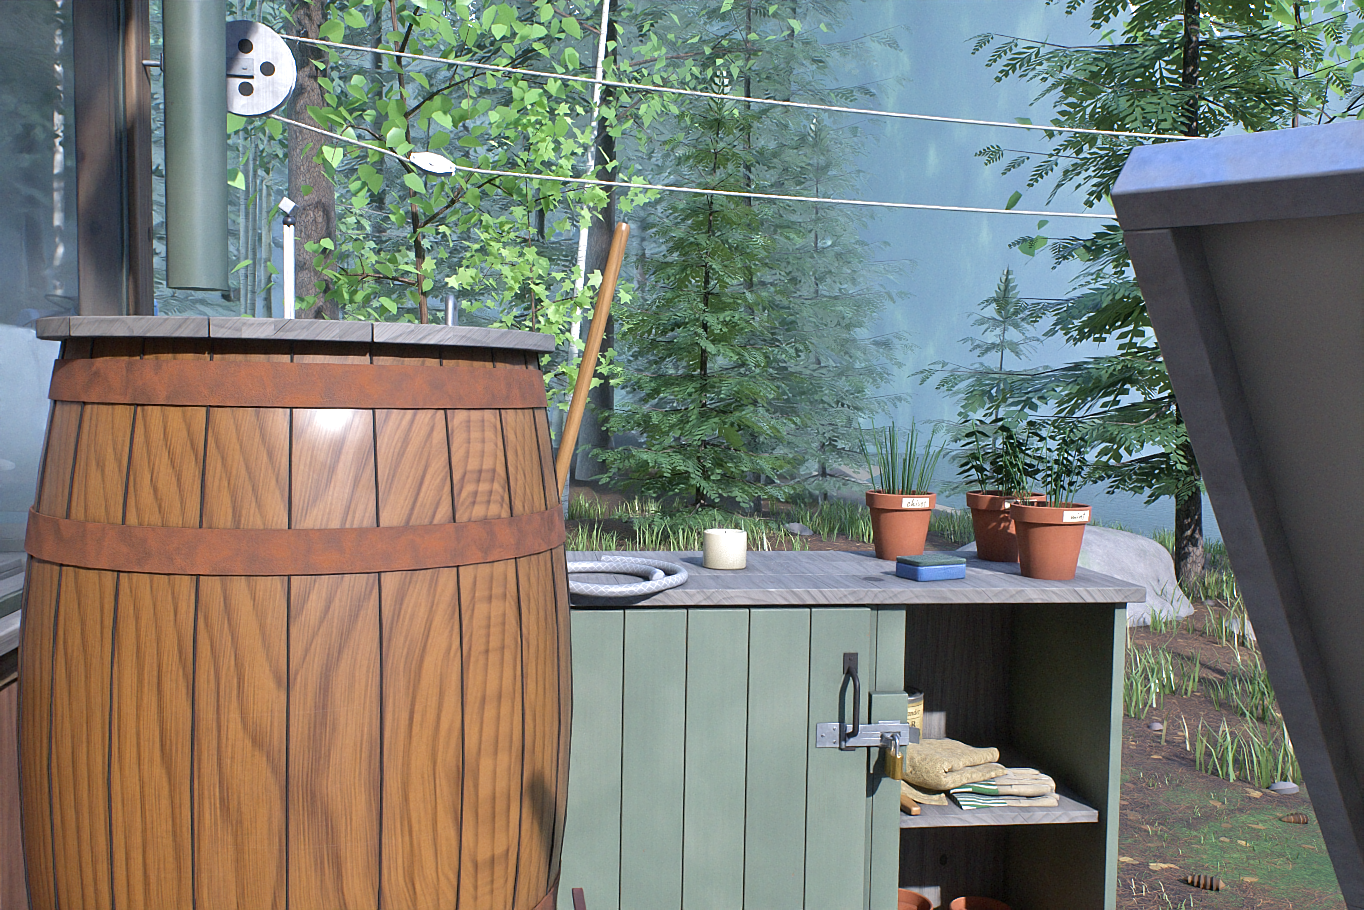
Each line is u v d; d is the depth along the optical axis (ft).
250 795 3.686
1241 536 2.231
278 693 3.687
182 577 3.683
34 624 3.958
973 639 7.625
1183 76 23.503
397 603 3.815
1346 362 1.948
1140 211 1.814
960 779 6.568
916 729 6.143
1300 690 2.486
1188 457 23.453
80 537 3.798
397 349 3.883
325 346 3.785
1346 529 2.218
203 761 3.676
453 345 3.933
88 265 6.594
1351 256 1.805
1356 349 1.921
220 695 3.668
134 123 6.584
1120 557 20.678
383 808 3.809
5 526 7.492
